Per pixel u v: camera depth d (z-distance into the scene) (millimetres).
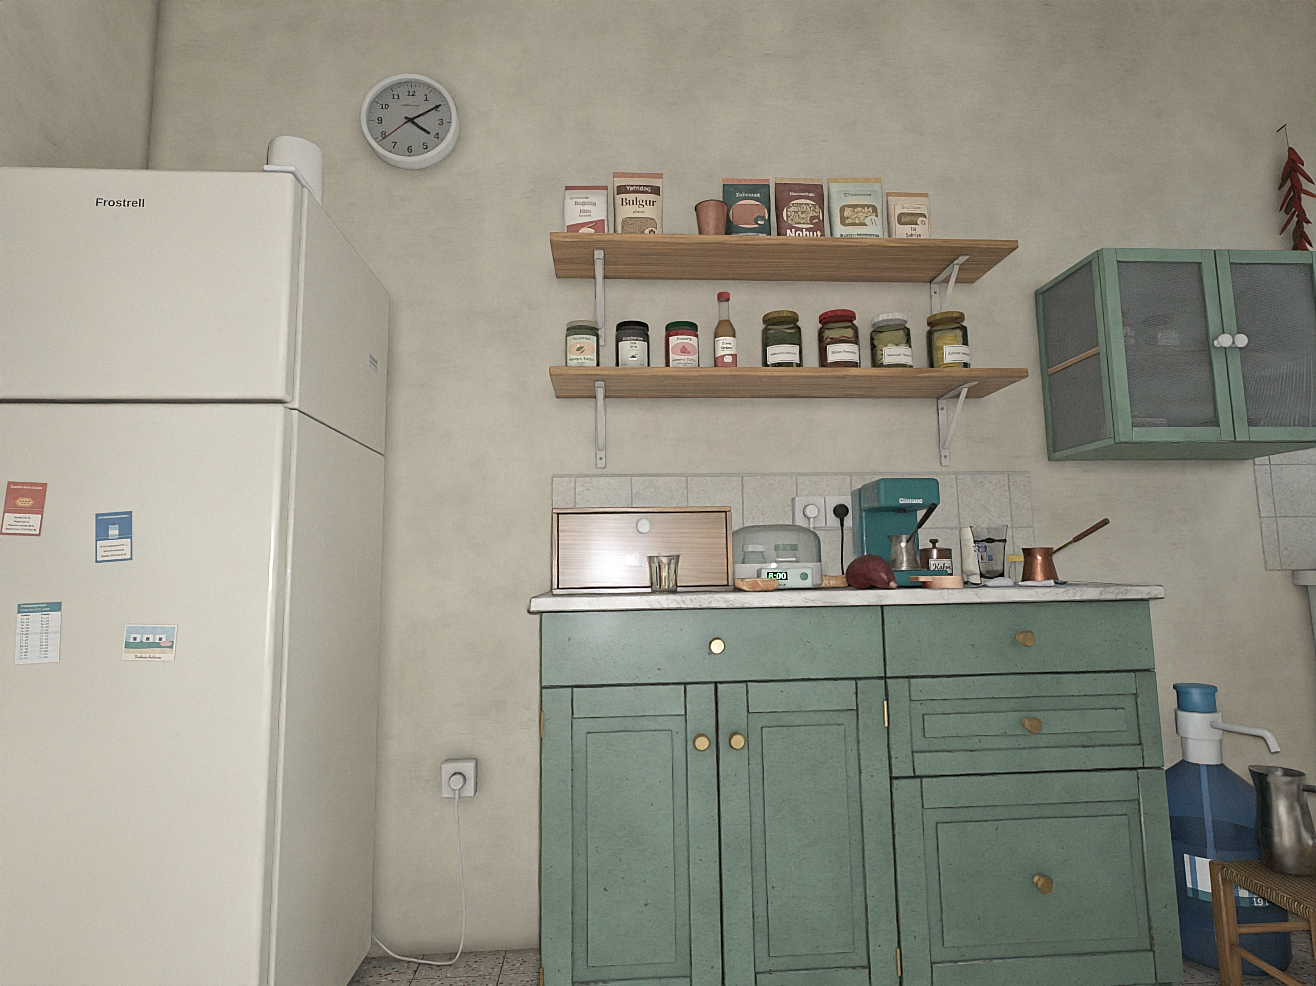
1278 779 1604
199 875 1231
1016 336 2153
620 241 1851
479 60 2136
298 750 1390
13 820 1221
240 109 2068
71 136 1738
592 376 1816
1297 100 2315
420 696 1915
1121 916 1523
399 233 2058
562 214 2099
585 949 1447
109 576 1277
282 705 1333
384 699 1908
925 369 1866
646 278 2085
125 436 1307
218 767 1253
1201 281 1892
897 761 1526
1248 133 2289
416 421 1999
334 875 1566
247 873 1237
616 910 1455
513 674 1939
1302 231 2216
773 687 1526
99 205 1352
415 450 1990
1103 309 1874
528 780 1910
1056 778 1546
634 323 1913
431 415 2004
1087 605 1595
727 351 1933
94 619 1267
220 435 1319
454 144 2093
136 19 1984
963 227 2182
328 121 2082
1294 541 2134
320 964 1487
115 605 1272
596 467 2015
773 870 1485
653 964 1452
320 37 2110
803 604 1531
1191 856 1743
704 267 2016
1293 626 2108
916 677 1553
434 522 1971
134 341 1328
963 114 2226
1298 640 2104
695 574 1654
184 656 1270
